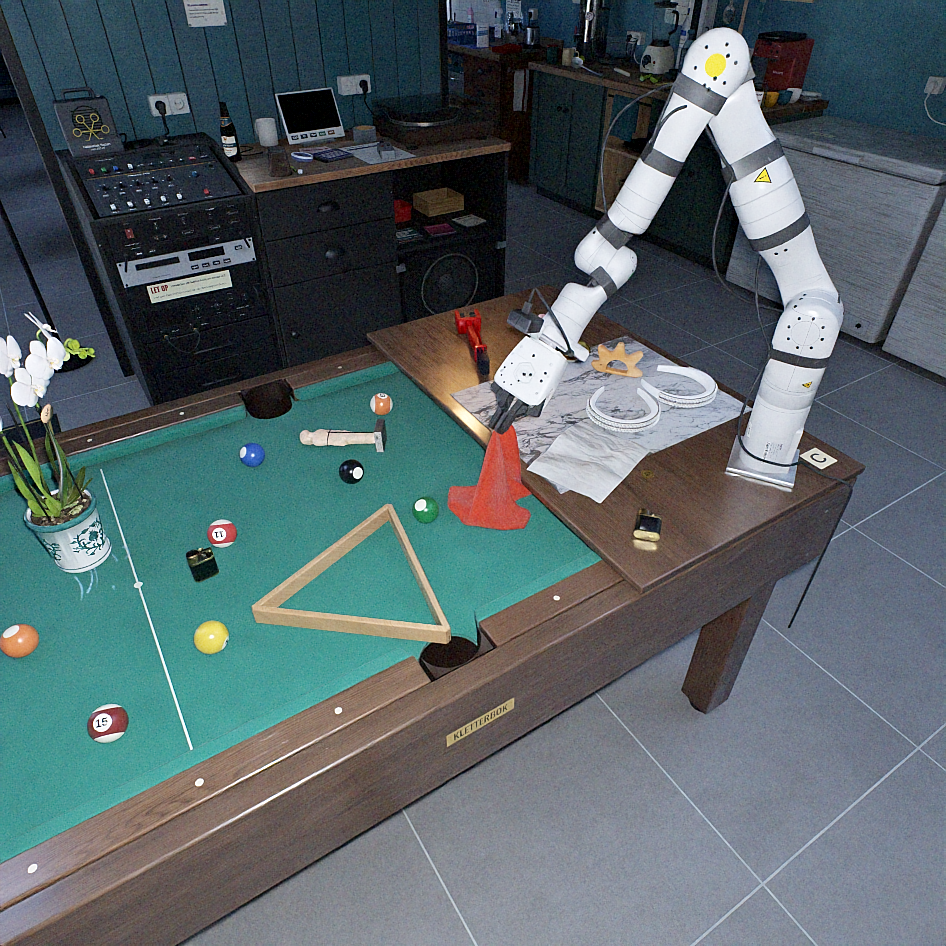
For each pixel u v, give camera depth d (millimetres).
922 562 2256
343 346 3024
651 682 1899
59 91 2499
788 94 3567
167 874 797
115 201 2344
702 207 4001
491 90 5282
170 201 2385
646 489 1242
